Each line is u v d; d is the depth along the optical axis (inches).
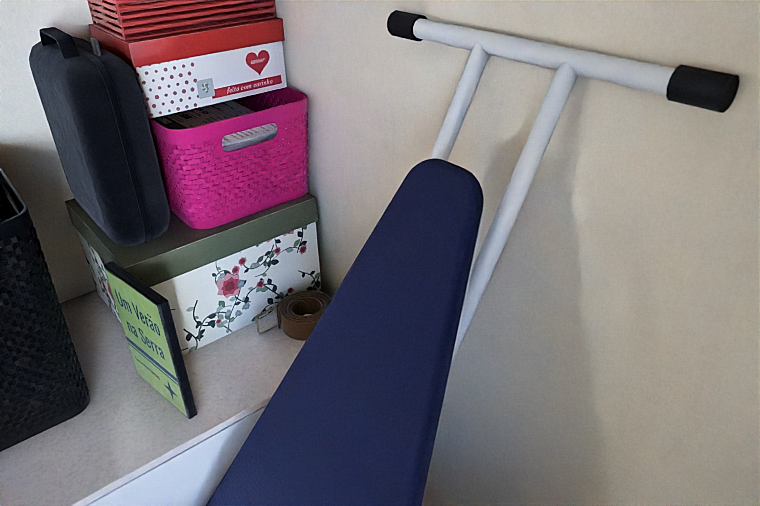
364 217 35.48
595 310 24.39
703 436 22.51
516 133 24.32
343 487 23.51
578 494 29.30
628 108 20.20
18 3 32.36
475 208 20.80
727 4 16.82
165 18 30.81
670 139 19.46
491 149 25.69
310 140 37.17
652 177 20.41
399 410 21.96
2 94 33.56
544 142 20.92
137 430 30.73
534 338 27.79
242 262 35.65
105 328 37.92
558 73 20.55
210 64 32.77
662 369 22.87
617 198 21.76
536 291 26.61
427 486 41.45
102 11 31.23
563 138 22.65
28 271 26.83
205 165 31.88
